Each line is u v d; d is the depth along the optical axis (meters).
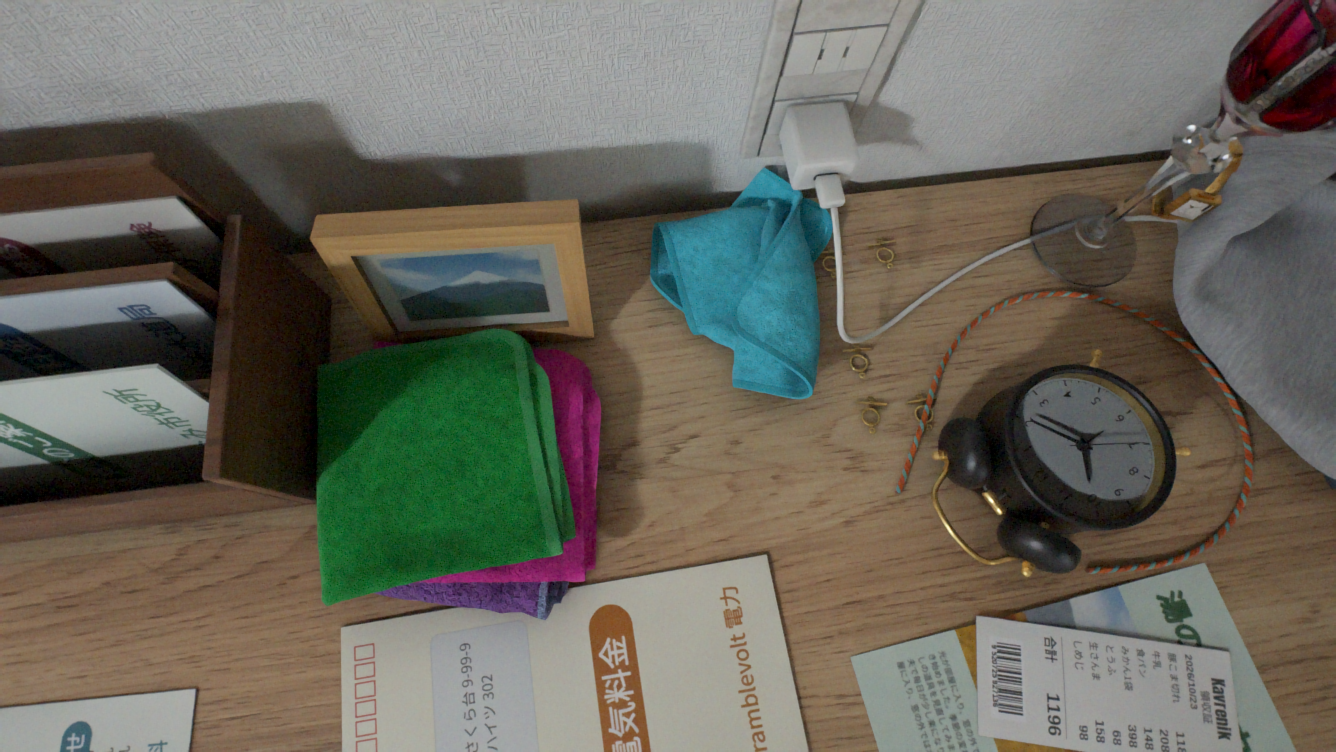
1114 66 0.387
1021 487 0.353
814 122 0.363
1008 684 0.354
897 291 0.432
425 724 0.347
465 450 0.365
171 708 0.349
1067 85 0.398
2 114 0.316
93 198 0.296
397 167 0.391
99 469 0.355
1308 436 0.367
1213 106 0.438
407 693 0.351
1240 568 0.377
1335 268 0.406
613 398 0.407
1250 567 0.377
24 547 0.376
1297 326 0.394
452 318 0.396
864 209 0.452
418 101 0.342
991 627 0.363
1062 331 0.424
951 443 0.371
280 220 0.426
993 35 0.350
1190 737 0.347
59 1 0.265
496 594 0.352
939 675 0.356
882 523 0.384
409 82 0.329
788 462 0.395
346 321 0.423
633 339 0.420
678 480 0.391
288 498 0.354
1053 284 0.434
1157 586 0.372
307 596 0.369
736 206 0.444
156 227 0.315
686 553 0.377
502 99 0.349
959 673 0.356
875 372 0.414
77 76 0.300
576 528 0.360
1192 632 0.365
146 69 0.302
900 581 0.373
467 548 0.342
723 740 0.345
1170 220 0.448
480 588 0.354
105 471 0.358
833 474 0.393
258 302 0.336
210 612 0.366
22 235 0.309
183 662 0.357
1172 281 0.436
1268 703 0.354
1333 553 0.380
